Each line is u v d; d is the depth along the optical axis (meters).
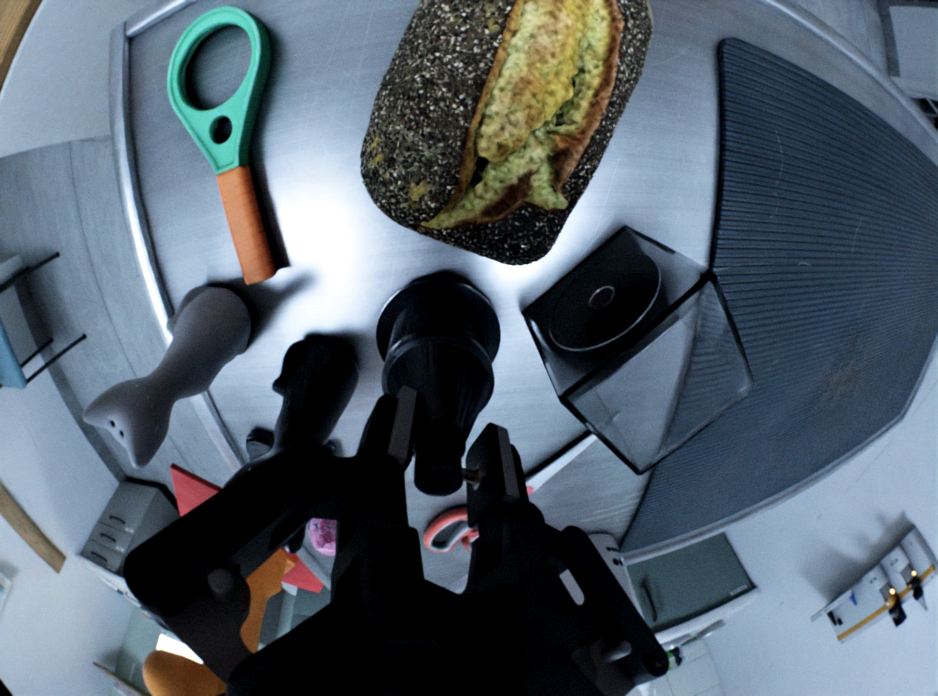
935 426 0.309
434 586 0.066
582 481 0.278
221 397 0.209
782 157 0.155
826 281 0.202
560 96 0.104
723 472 0.300
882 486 0.451
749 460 0.300
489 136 0.112
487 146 0.114
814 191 0.166
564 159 0.118
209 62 0.115
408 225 0.137
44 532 0.638
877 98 0.126
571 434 0.249
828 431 0.317
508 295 0.194
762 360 0.231
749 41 0.125
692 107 0.149
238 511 0.054
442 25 0.090
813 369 0.249
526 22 0.091
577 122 0.114
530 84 0.101
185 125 0.119
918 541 0.256
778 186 0.165
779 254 0.188
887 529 0.389
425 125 0.105
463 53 0.094
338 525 0.086
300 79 0.130
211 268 0.168
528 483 0.260
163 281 0.166
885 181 0.159
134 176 0.131
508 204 0.131
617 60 0.097
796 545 0.736
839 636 0.371
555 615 0.064
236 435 0.227
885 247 0.191
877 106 0.130
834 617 0.420
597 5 0.090
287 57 0.123
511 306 0.197
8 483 0.500
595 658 0.066
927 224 0.180
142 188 0.138
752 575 0.918
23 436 0.694
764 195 0.168
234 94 0.119
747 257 0.187
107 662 0.569
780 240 0.183
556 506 0.293
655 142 0.158
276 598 1.378
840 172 0.158
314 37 0.121
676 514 0.326
